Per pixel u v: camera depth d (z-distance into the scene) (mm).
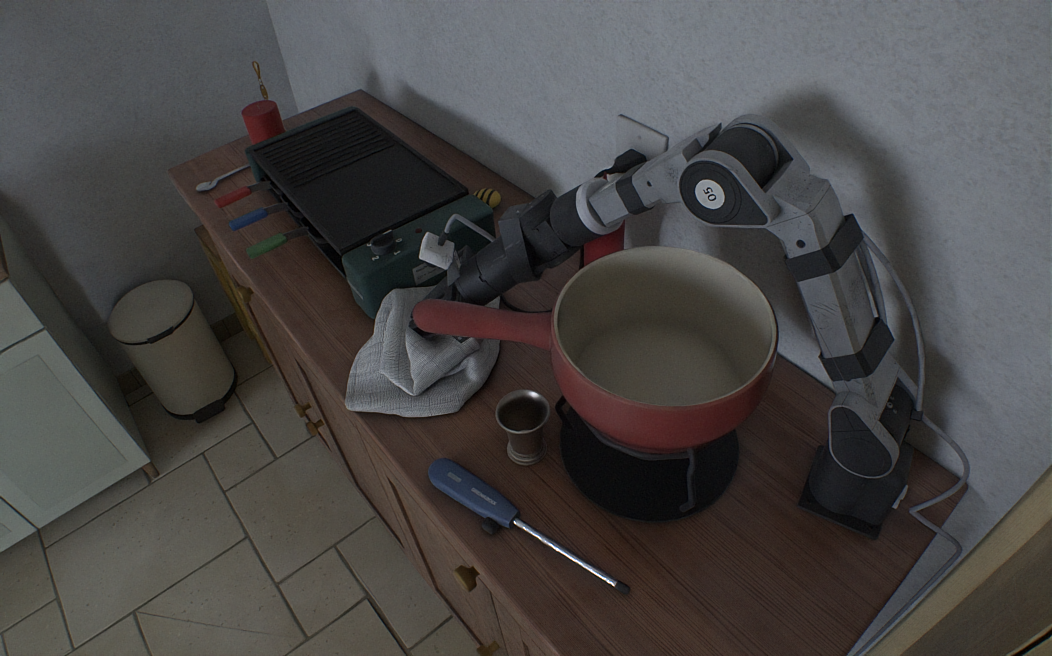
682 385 657
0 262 1196
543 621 610
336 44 1442
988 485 669
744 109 689
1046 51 434
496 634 989
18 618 1462
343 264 871
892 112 560
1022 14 434
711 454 727
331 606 1498
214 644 1432
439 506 702
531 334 624
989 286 566
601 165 931
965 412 651
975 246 559
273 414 1915
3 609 1477
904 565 625
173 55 1578
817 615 597
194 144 1743
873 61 549
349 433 1171
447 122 1221
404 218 916
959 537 737
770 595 615
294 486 1737
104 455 1567
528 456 730
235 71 1712
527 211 703
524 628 772
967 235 560
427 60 1161
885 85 552
